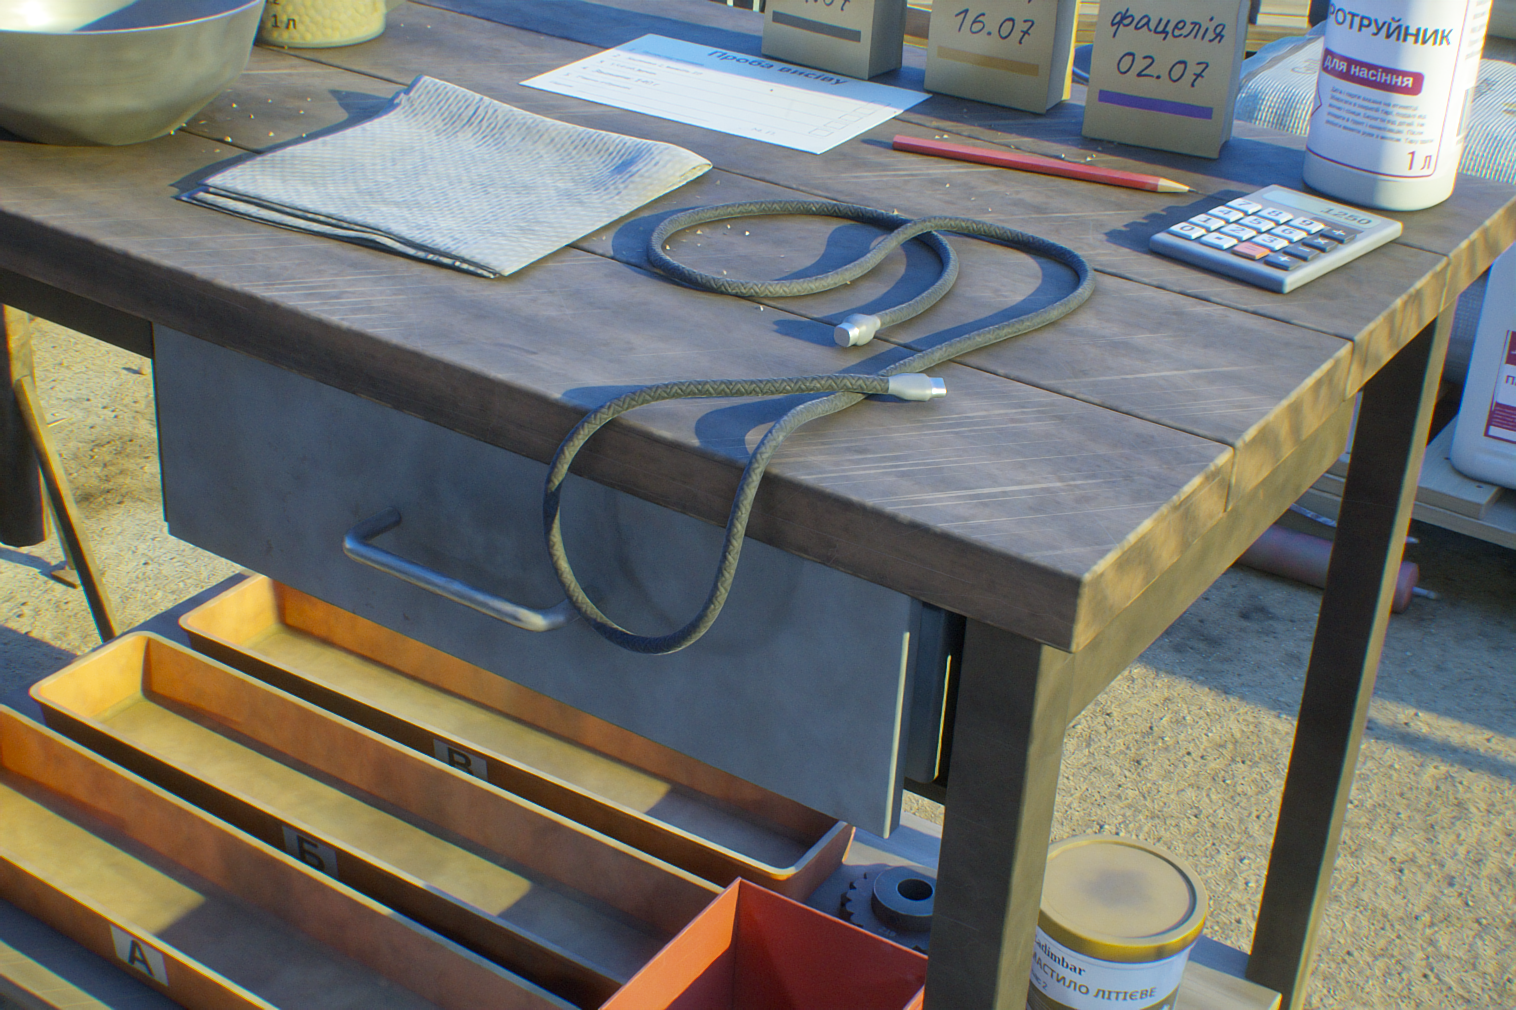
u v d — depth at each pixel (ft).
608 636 3.040
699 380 3.018
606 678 3.281
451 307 3.333
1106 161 4.147
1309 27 13.716
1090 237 3.767
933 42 4.438
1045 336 3.361
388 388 3.248
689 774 5.484
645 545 3.136
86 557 7.004
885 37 4.535
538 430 3.107
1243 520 3.888
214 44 3.822
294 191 3.685
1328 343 3.401
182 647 5.657
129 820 5.168
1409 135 3.902
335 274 3.427
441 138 3.990
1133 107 4.200
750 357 3.226
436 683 5.850
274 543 3.604
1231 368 3.291
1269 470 3.222
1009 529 2.786
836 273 3.477
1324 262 3.650
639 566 3.158
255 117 4.104
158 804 5.088
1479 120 8.463
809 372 3.190
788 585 3.013
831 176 3.978
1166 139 4.206
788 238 3.680
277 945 4.884
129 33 3.676
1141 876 4.719
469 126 4.025
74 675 5.541
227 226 3.589
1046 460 2.971
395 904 4.943
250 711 5.557
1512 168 8.267
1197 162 4.175
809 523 2.892
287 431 3.483
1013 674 2.883
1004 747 2.936
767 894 4.514
